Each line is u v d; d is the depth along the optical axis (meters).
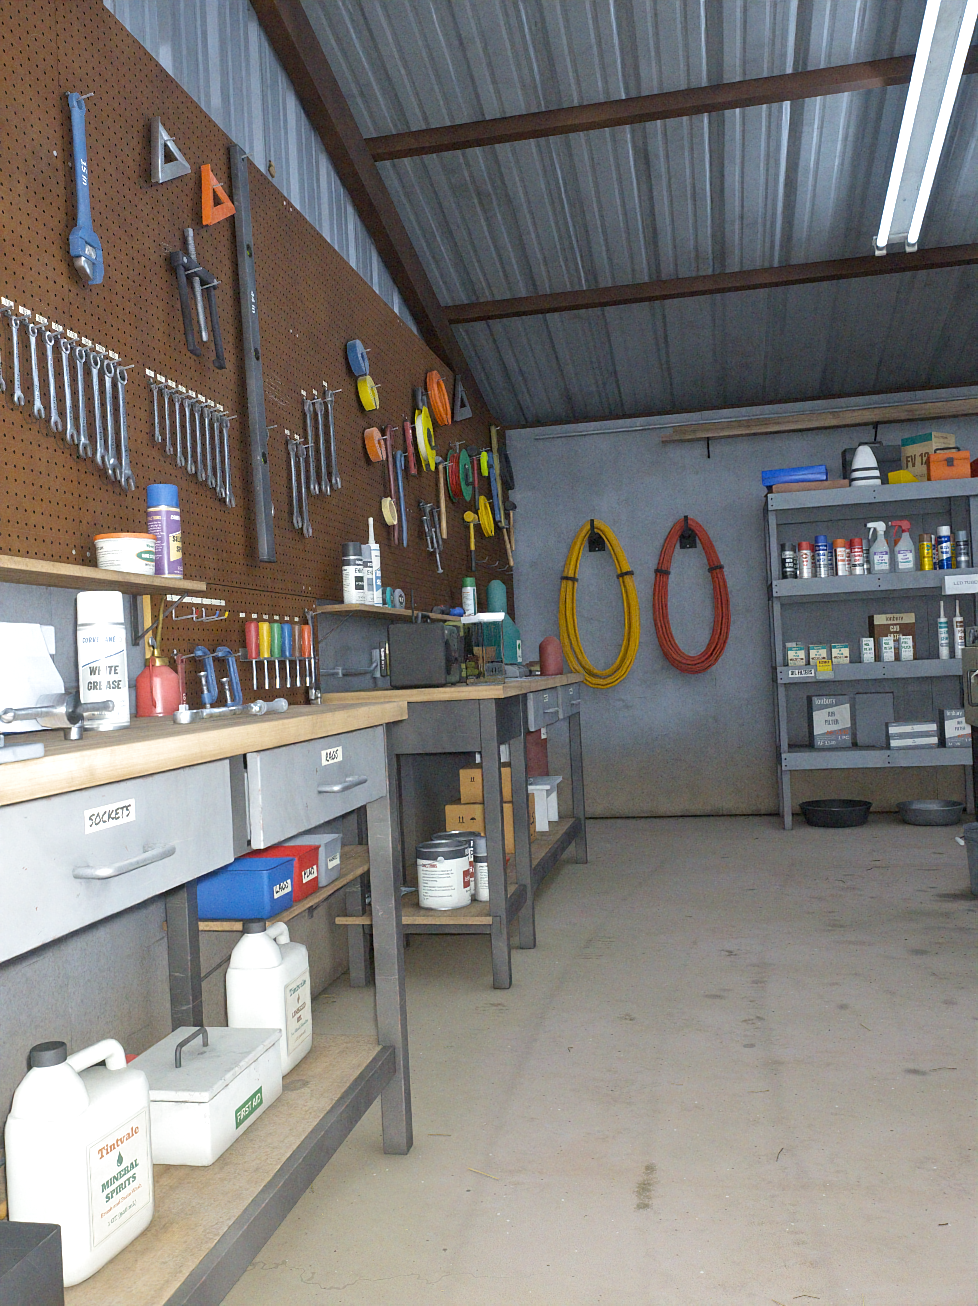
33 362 2.022
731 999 3.137
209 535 2.732
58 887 1.093
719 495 6.629
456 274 5.397
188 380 2.664
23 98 2.062
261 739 1.565
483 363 6.211
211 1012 2.667
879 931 3.796
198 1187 1.664
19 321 2.014
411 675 3.469
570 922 4.153
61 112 2.185
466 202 4.845
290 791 1.691
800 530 6.534
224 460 2.840
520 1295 1.725
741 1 3.805
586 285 5.488
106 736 1.406
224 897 2.442
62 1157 1.398
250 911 2.429
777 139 4.458
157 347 2.521
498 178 4.735
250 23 3.535
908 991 3.128
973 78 4.143
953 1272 1.728
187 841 1.360
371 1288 1.766
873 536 6.450
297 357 3.391
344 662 3.749
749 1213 1.940
